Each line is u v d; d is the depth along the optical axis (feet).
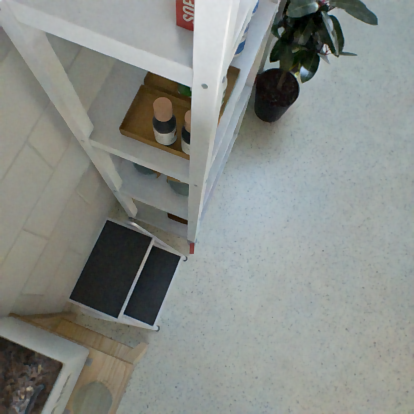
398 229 6.406
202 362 5.555
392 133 6.969
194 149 2.295
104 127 2.991
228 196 6.367
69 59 3.047
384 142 6.899
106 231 4.480
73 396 3.515
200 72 1.519
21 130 2.773
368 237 6.325
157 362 5.511
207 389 5.450
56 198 3.780
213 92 1.620
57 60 2.136
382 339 5.839
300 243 6.209
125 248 4.436
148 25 1.591
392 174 6.713
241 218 6.266
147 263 5.175
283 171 6.579
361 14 4.385
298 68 6.607
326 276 6.074
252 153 6.641
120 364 3.626
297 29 4.849
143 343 5.427
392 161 6.792
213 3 1.154
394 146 6.889
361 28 7.664
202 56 1.418
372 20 4.382
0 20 1.742
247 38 3.353
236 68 3.139
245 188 6.433
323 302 5.946
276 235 6.221
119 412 5.282
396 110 7.127
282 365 5.621
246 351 5.644
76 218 4.524
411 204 6.564
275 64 7.247
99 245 4.422
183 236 5.659
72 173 3.929
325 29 4.609
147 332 5.625
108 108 3.044
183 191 4.265
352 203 6.490
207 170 2.726
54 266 4.413
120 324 5.632
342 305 5.953
